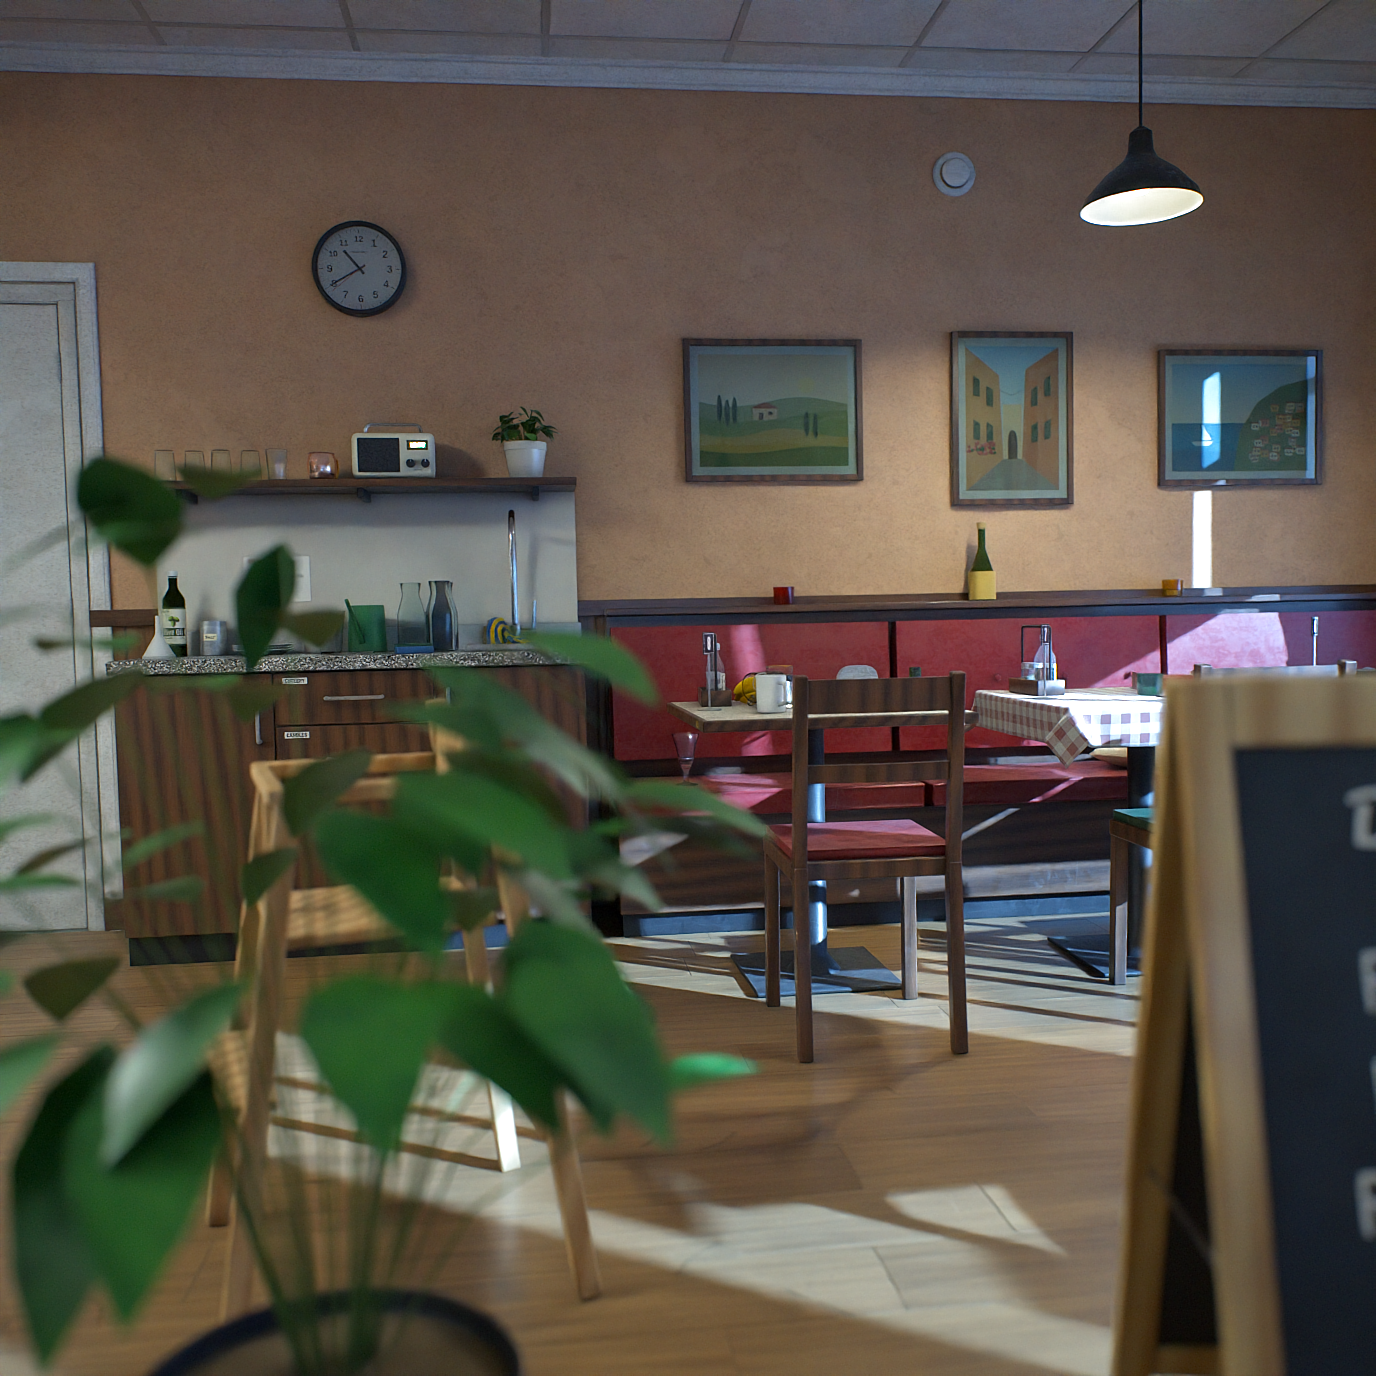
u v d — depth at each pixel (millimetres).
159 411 4117
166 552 1040
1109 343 4489
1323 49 4220
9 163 4022
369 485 3962
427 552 4212
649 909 3908
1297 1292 1036
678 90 4260
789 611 4267
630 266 4273
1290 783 1104
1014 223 4424
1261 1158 1048
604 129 4238
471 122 4185
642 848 3895
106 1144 795
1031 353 4439
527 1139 2429
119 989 3497
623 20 3906
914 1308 1811
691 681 4221
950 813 2828
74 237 4057
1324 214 4559
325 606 4181
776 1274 1912
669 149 4267
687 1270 1930
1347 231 4573
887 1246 1990
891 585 4441
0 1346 1766
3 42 3949
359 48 4053
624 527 4318
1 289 4035
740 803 3884
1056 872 4061
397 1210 2148
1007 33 4052
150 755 3667
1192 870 1094
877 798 3939
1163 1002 1234
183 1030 844
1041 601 4370
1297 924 1084
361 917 1860
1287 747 1109
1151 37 4102
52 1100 904
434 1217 2119
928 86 4340
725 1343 1735
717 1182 2227
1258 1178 1045
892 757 4378
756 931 3981
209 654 4028
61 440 4096
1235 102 4481
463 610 4236
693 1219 2092
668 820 1188
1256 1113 1054
